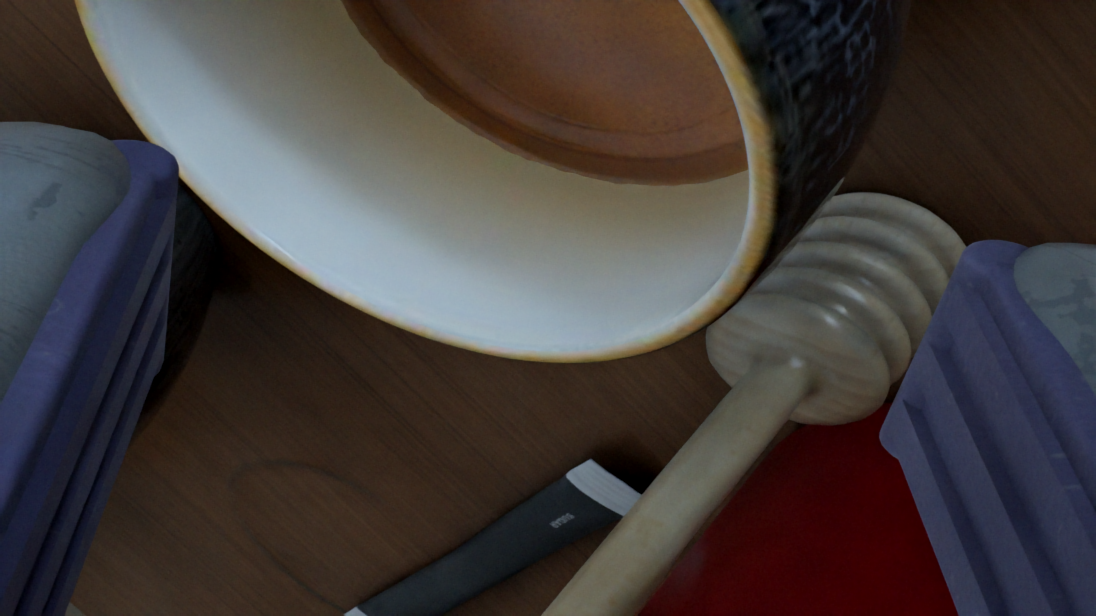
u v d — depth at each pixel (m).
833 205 0.188
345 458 0.296
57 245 0.069
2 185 0.071
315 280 0.157
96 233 0.071
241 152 0.159
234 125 0.159
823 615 0.176
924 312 0.178
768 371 0.173
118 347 0.069
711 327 0.179
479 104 0.167
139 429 0.247
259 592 0.359
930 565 0.179
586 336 0.145
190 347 0.254
